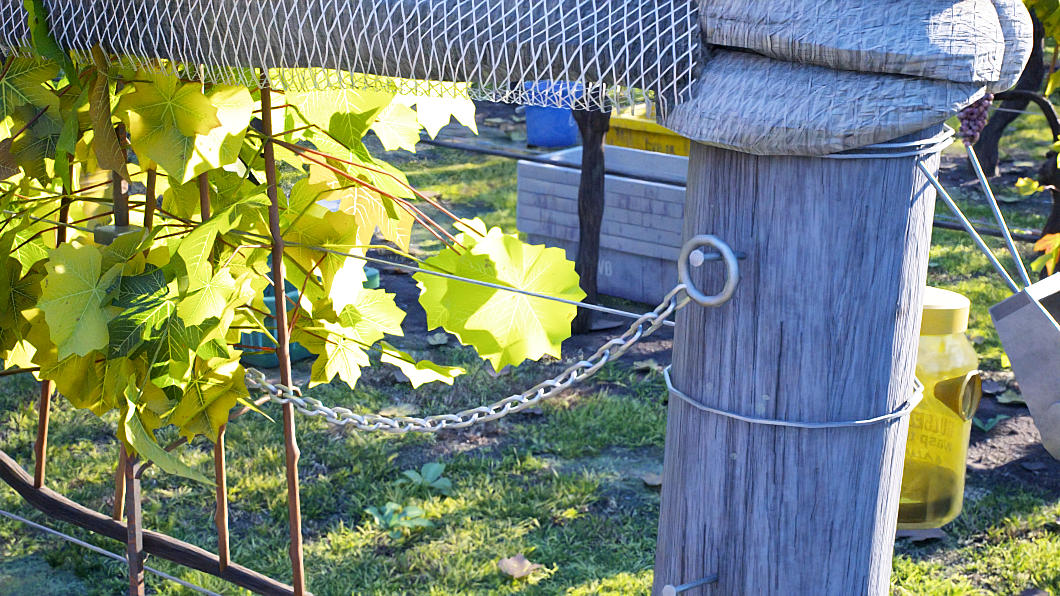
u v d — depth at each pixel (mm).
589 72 987
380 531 3393
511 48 999
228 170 1499
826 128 911
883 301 973
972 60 917
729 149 963
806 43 897
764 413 986
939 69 911
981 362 4508
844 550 1011
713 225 980
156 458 1195
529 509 3498
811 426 977
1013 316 937
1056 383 930
